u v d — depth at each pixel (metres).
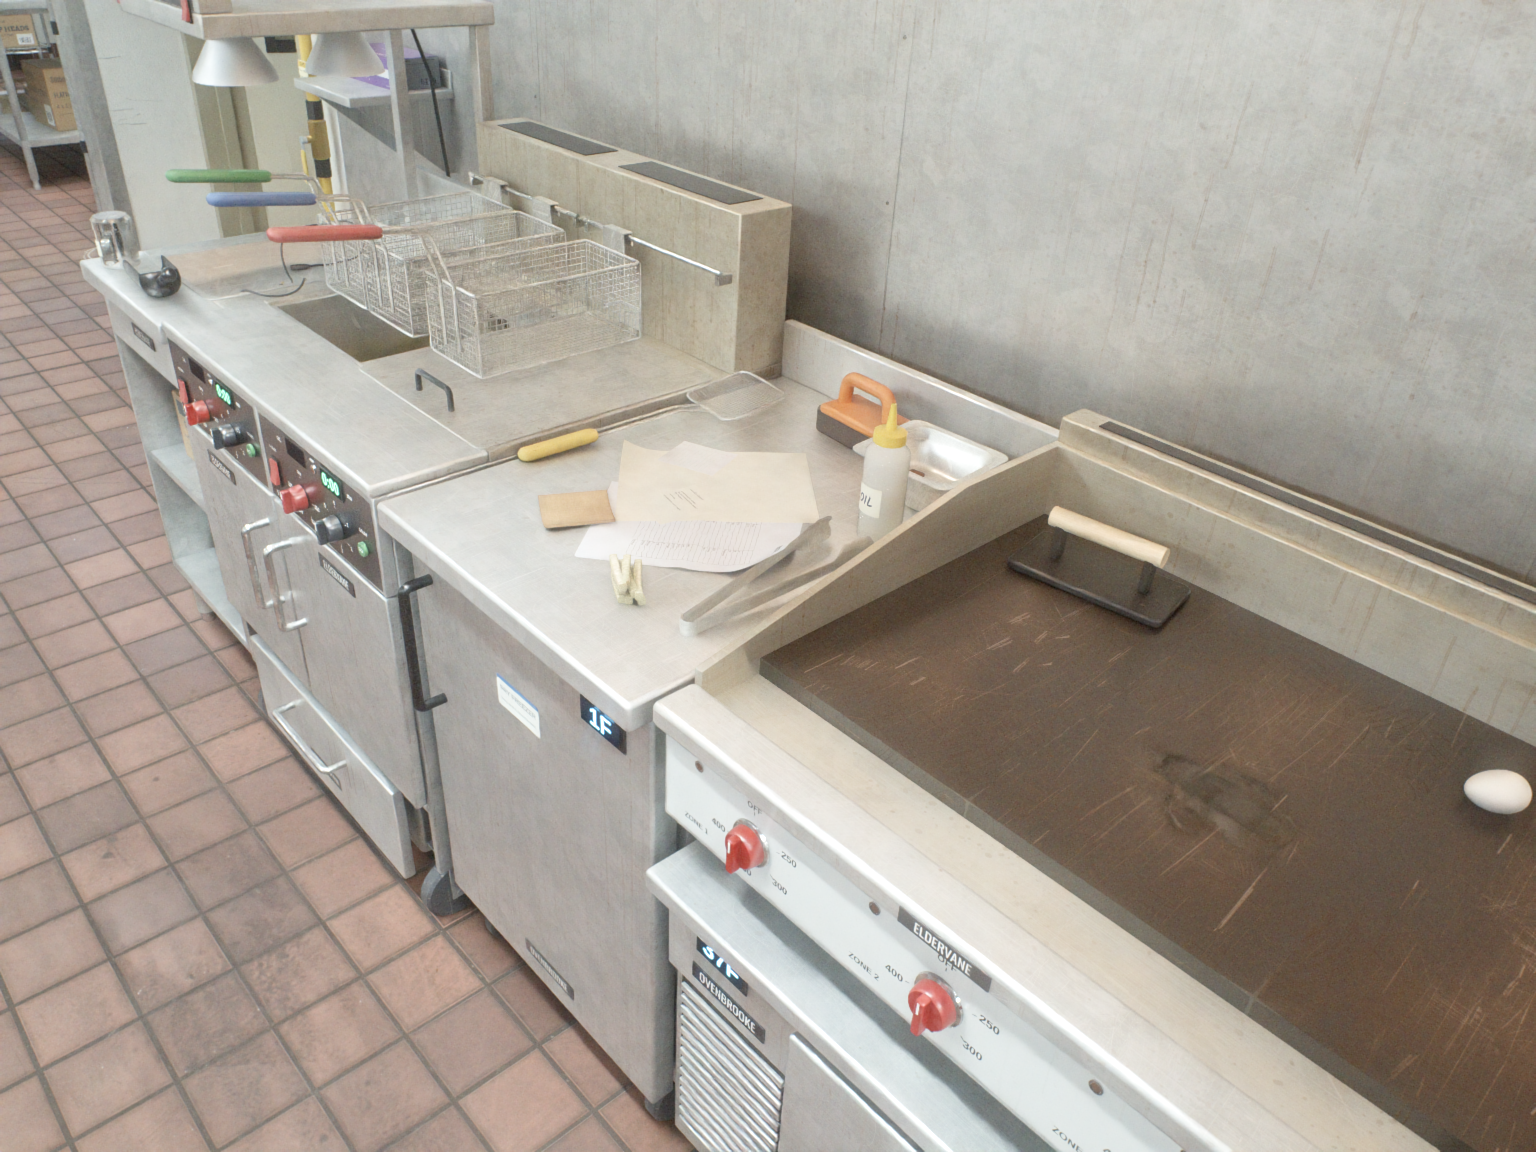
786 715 1.227
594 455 1.708
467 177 2.826
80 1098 1.751
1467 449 1.354
